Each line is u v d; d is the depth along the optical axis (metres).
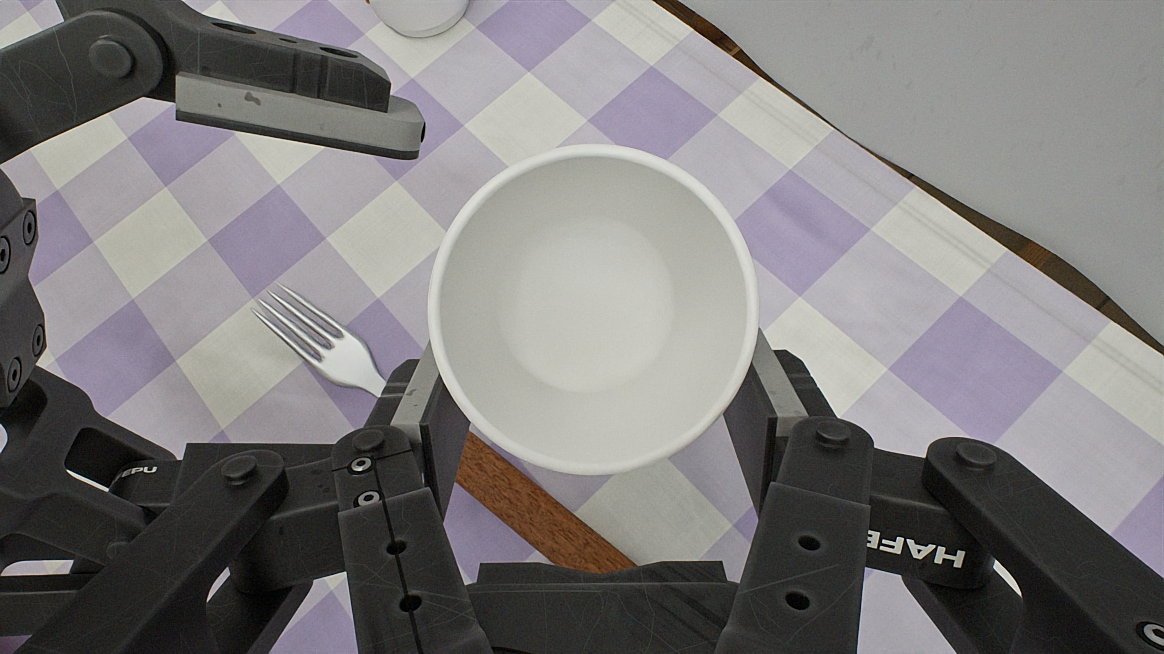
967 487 0.093
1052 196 0.237
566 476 0.251
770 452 0.115
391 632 0.069
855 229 0.270
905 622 0.220
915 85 0.241
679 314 0.169
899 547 0.101
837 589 0.072
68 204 0.329
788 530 0.080
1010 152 0.234
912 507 0.098
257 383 0.282
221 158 0.327
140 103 0.347
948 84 0.231
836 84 0.270
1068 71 0.199
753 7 0.282
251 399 0.280
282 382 0.281
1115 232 0.229
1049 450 0.232
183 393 0.285
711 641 0.073
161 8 0.099
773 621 0.068
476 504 0.252
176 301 0.302
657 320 0.178
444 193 0.303
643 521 0.242
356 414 0.271
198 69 0.104
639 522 0.242
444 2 0.316
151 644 0.079
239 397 0.281
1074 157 0.219
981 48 0.213
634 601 0.079
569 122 0.307
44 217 0.329
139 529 0.134
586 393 0.174
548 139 0.305
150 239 0.316
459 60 0.329
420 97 0.324
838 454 0.100
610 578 0.083
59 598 0.136
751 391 0.123
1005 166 0.240
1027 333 0.247
